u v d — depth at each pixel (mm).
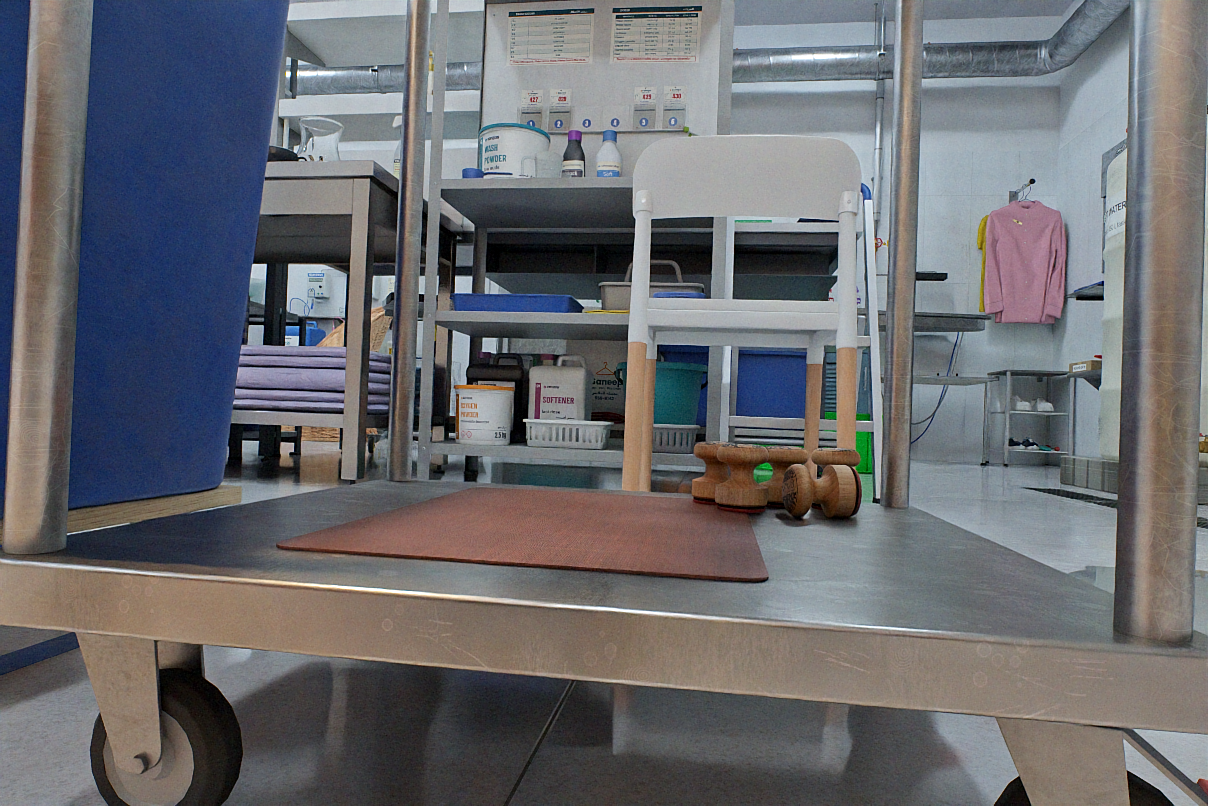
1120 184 2826
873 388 1998
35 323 343
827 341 1692
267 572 326
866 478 3095
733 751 496
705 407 2760
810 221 2916
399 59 3071
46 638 668
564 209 2328
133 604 320
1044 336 4992
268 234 2645
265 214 1986
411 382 759
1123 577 281
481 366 2397
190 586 316
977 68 4704
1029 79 5042
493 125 2311
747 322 1493
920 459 5096
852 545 460
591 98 2538
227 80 677
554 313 2103
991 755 503
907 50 687
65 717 506
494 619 296
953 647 271
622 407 3064
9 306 491
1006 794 325
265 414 1976
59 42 346
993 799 443
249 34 701
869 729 540
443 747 486
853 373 1447
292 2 5234
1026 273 4812
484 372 2391
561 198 2210
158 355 627
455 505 566
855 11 5081
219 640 314
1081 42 4296
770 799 434
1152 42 278
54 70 345
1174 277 271
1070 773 303
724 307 1504
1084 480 2994
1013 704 267
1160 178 274
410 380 758
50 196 345
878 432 1956
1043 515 1965
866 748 508
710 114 2477
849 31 5223
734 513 582
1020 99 5048
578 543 420
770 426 1992
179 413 659
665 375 2215
